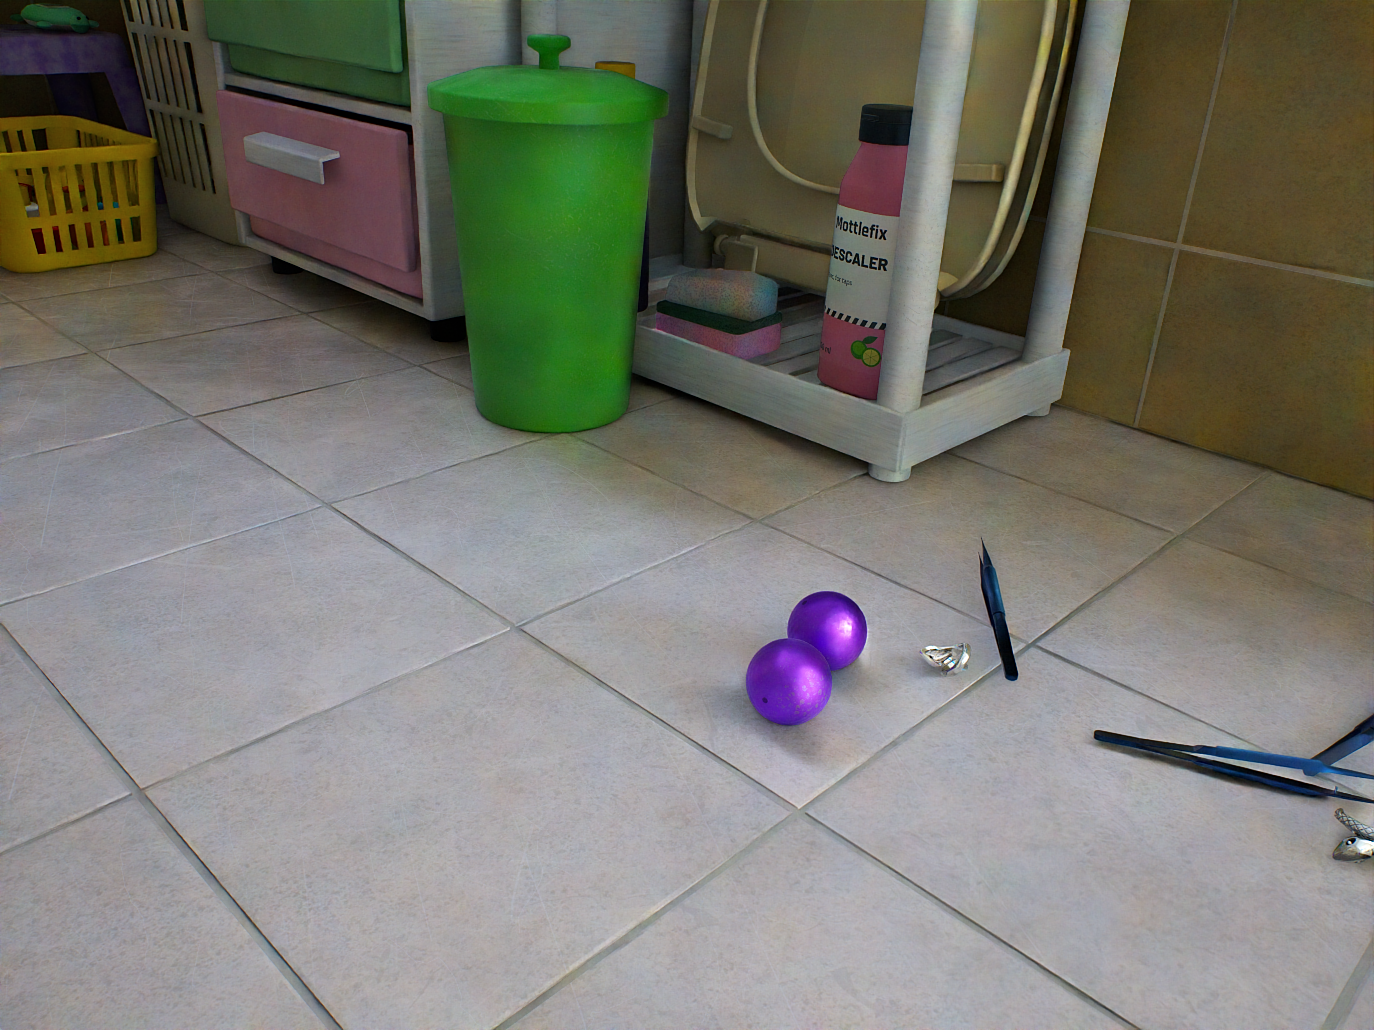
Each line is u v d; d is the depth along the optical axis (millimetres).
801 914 450
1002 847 489
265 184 1166
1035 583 705
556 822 491
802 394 863
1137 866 482
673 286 954
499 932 434
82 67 1480
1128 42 871
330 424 888
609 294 852
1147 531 779
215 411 903
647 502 786
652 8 1099
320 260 1167
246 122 1156
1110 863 483
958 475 852
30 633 605
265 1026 392
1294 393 860
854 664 613
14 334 1051
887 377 805
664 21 1115
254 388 952
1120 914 457
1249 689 609
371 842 475
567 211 803
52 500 747
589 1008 405
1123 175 903
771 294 931
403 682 580
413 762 523
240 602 643
